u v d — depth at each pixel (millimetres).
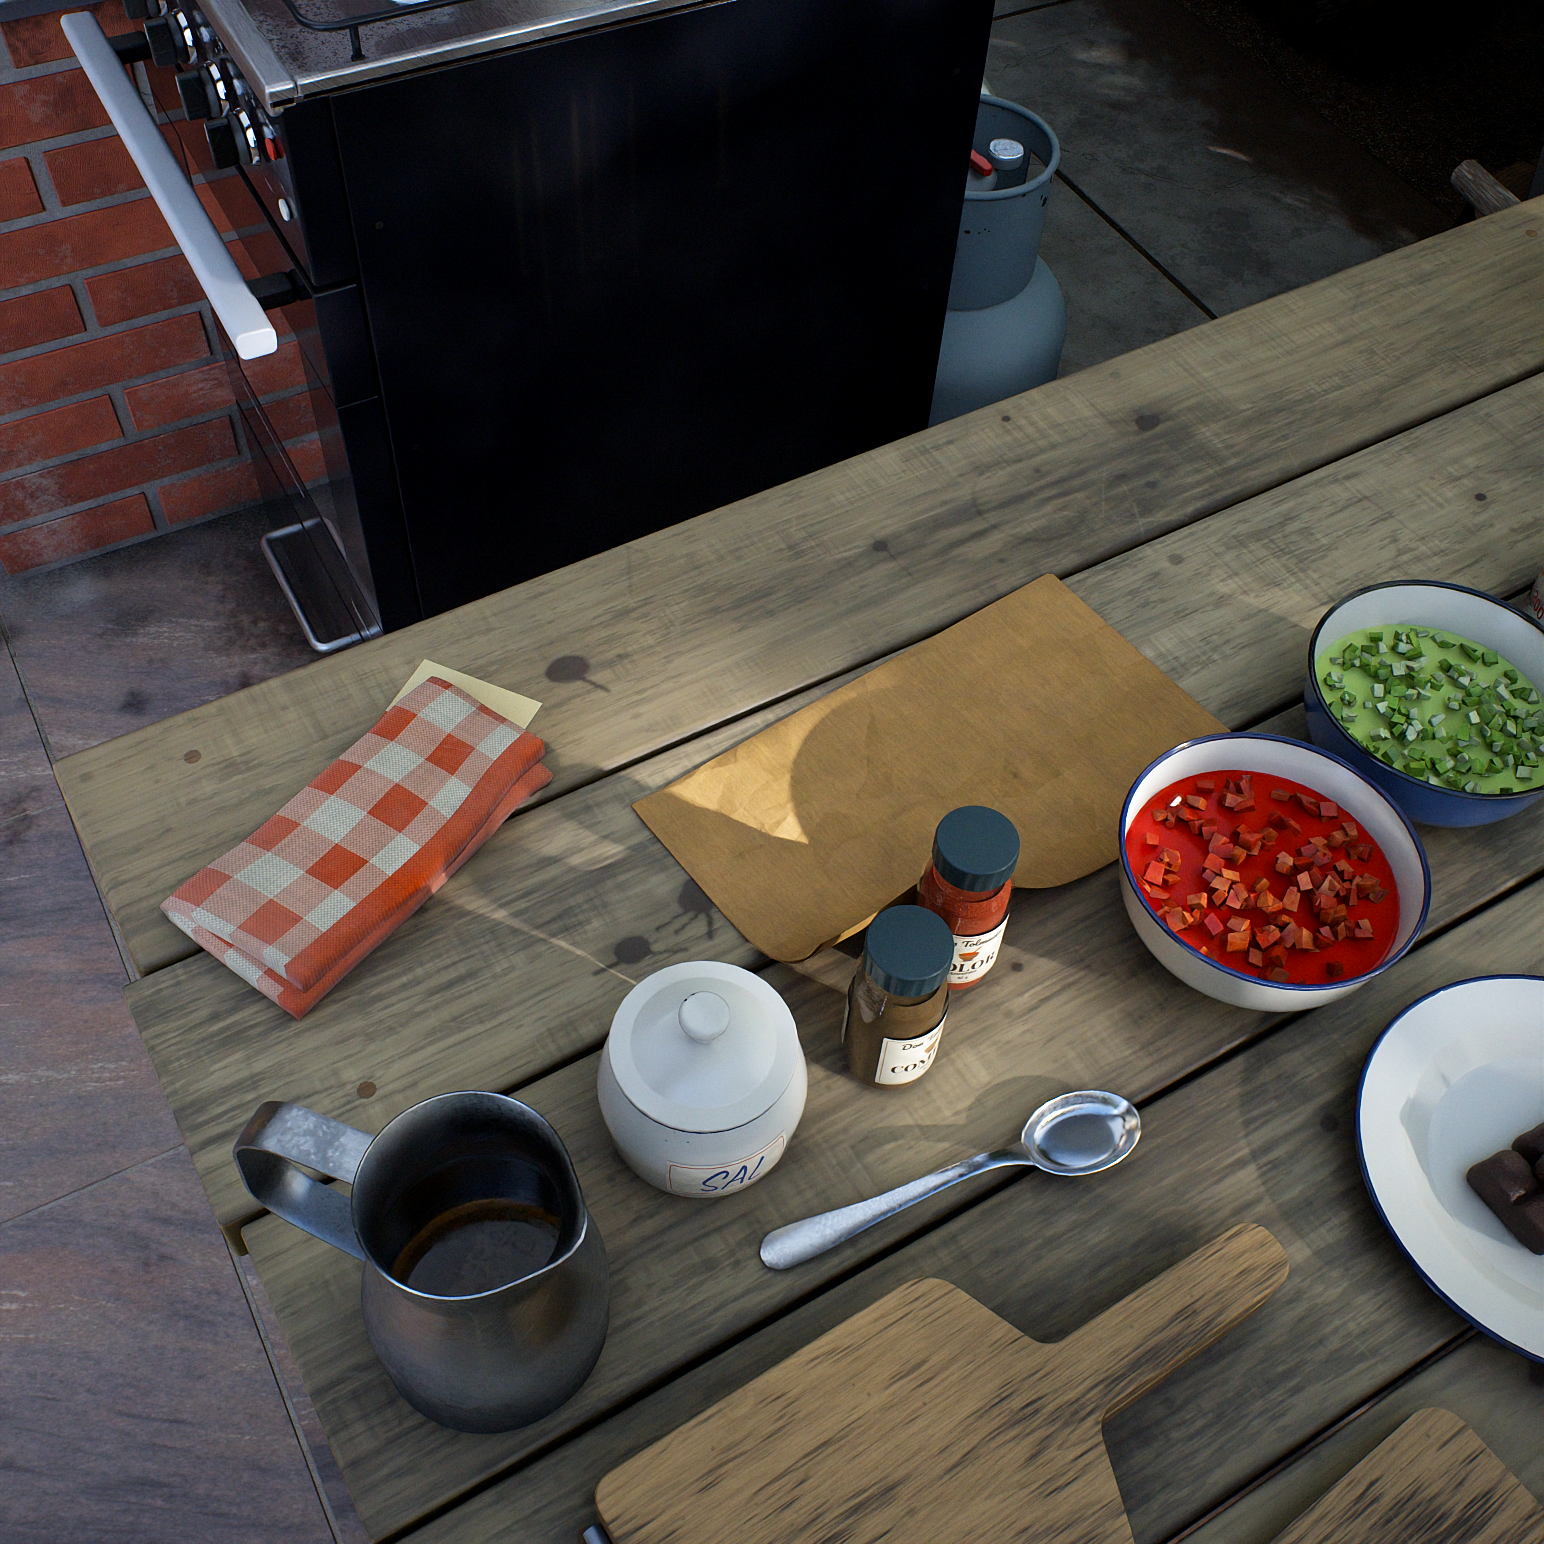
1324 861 821
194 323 1847
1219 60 2824
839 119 1328
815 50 1268
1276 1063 806
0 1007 1646
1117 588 994
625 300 1356
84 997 1656
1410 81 2819
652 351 1411
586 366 1387
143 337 1829
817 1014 811
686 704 925
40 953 1684
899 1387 667
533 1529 664
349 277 1213
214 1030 791
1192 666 959
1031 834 880
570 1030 800
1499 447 1087
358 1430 684
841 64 1289
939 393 1906
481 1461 679
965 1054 801
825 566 994
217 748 892
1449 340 1153
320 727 904
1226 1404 707
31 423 1839
